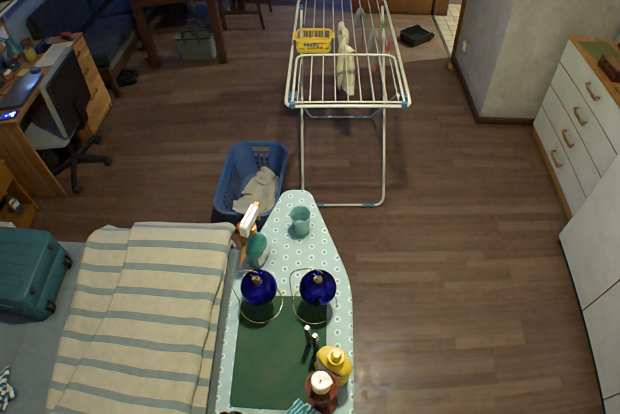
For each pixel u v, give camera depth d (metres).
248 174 2.608
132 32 3.366
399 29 3.729
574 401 1.609
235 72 3.360
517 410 1.627
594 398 1.599
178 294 1.527
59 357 1.381
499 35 2.345
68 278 1.688
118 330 1.431
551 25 2.167
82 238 2.350
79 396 1.257
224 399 0.970
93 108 2.861
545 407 1.615
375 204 2.401
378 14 3.936
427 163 2.622
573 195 2.192
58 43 2.537
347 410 0.944
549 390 1.664
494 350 1.828
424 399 1.710
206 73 3.379
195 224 1.794
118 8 3.489
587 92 1.993
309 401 0.952
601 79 1.832
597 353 1.643
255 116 2.981
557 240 2.173
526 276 2.069
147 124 2.997
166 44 3.760
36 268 1.482
